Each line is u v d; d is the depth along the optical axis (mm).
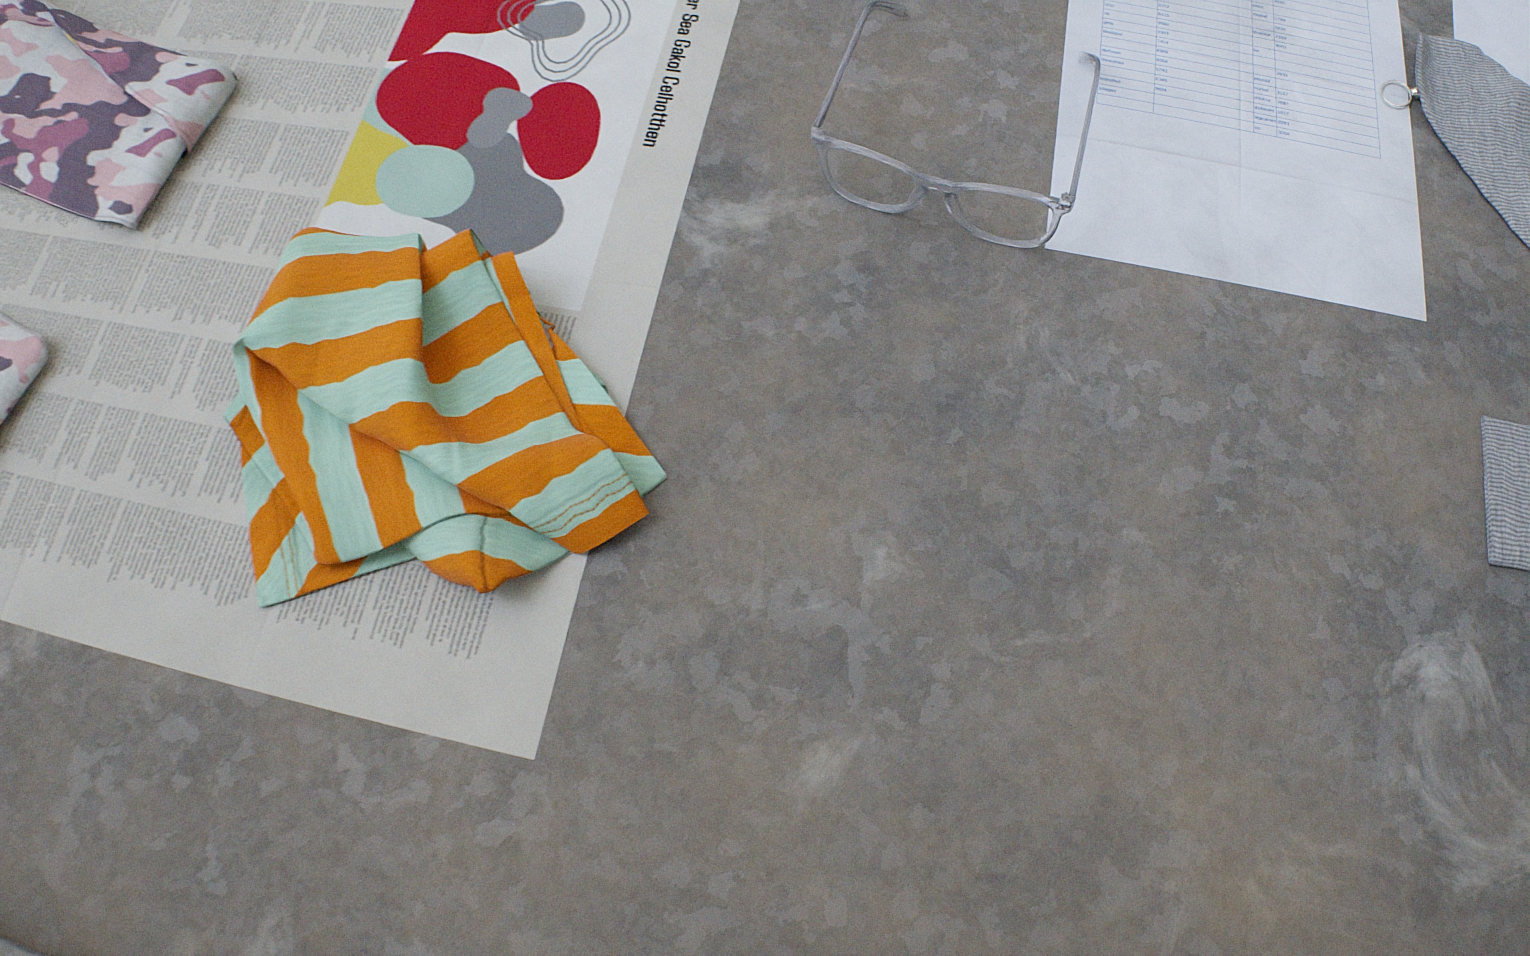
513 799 595
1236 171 741
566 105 777
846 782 594
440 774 601
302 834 589
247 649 630
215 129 782
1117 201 733
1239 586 629
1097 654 617
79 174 765
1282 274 709
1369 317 695
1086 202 733
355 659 627
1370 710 598
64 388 702
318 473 650
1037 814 584
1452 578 626
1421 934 550
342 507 642
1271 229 722
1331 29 791
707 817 589
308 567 646
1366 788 582
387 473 651
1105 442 666
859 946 562
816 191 742
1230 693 605
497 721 611
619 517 643
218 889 578
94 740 611
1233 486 653
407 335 659
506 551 632
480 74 791
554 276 722
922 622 627
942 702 609
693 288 715
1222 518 645
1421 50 762
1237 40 787
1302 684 606
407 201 749
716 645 625
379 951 565
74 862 584
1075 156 748
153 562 653
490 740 607
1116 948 556
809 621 629
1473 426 663
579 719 611
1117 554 639
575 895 575
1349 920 556
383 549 649
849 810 588
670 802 593
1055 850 577
